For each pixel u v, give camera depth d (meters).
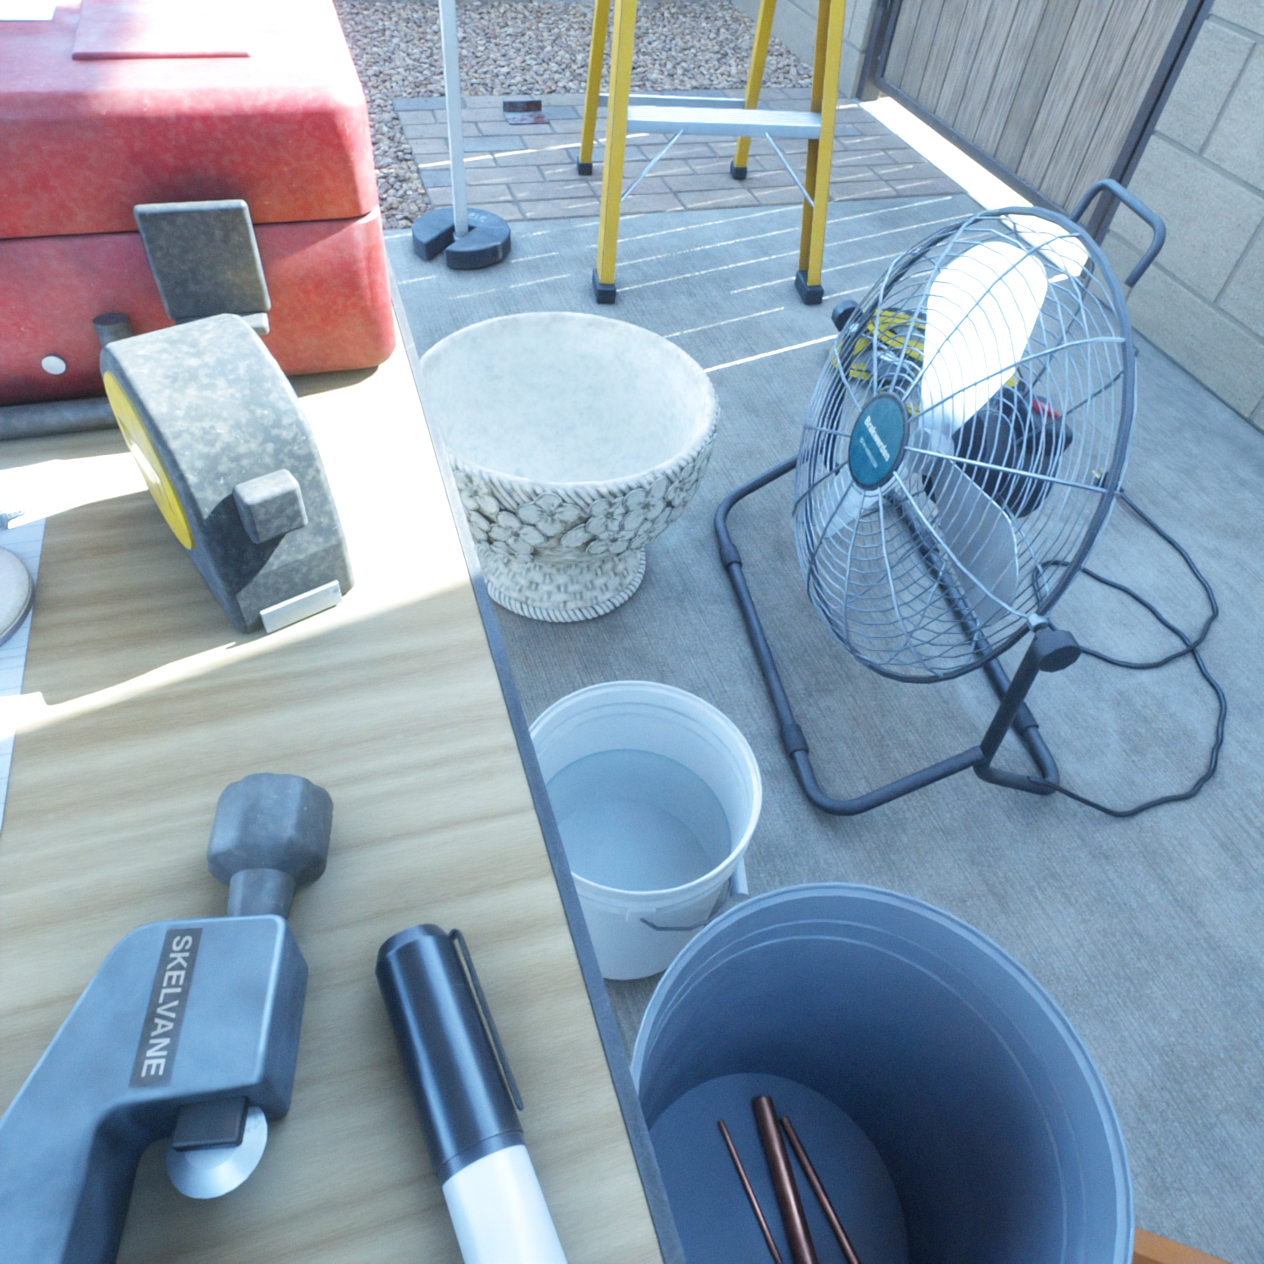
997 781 1.068
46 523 0.296
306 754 0.246
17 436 0.320
